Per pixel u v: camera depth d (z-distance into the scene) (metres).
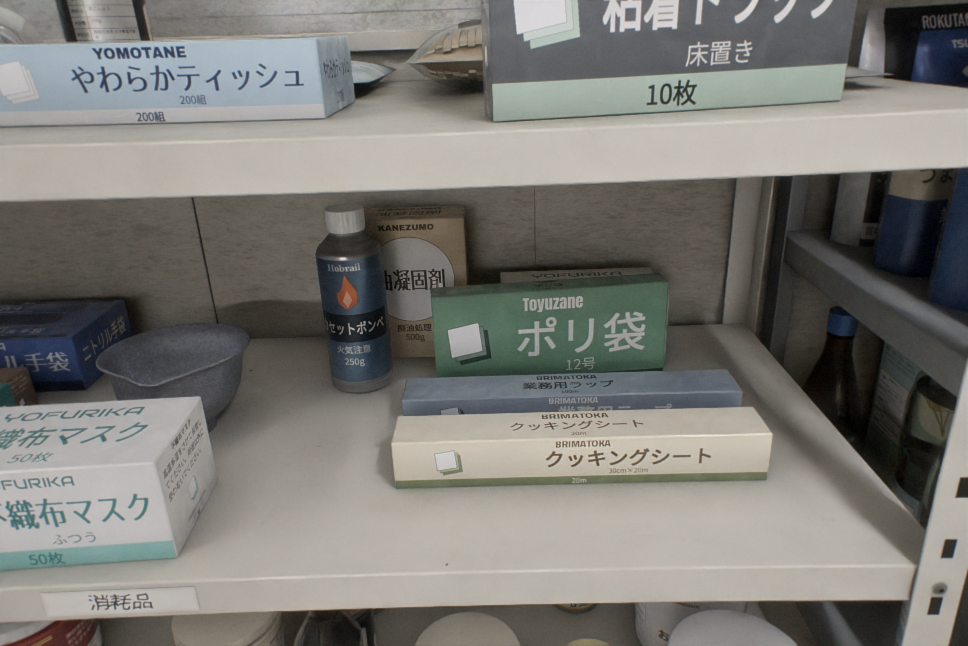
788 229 0.872
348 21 0.841
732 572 0.515
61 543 0.535
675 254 0.903
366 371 0.767
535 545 0.541
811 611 0.820
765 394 0.743
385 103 0.568
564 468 0.603
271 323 0.944
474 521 0.570
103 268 0.917
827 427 0.681
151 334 0.741
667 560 0.521
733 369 0.798
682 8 0.419
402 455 0.599
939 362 0.567
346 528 0.568
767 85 0.442
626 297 0.721
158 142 0.403
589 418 0.621
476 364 0.734
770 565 0.514
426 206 0.847
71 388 0.810
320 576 0.521
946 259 0.624
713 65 0.433
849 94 0.486
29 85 0.472
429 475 0.607
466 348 0.727
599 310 0.724
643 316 0.731
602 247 0.901
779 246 0.861
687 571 0.515
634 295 0.721
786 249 0.851
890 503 0.574
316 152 0.403
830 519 0.558
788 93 0.445
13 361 0.797
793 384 0.761
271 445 0.687
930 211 0.678
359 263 0.723
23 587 0.525
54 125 0.482
